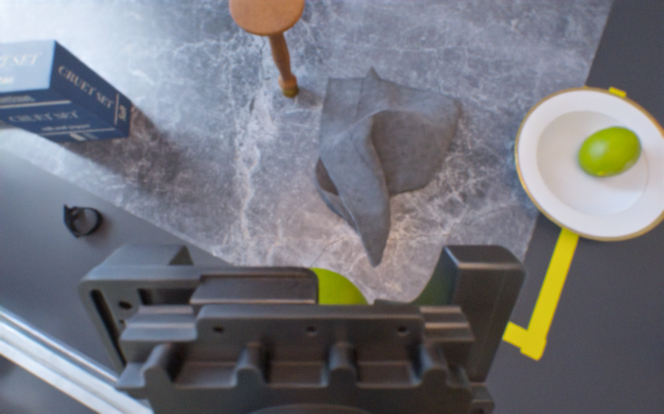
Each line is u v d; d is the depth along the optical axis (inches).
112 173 17.95
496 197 17.04
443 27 19.33
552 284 16.06
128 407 14.35
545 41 18.93
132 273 2.94
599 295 15.90
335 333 2.57
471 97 18.30
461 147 17.68
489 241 16.56
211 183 17.66
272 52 14.92
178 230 17.15
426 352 2.57
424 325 2.54
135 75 19.24
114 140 18.38
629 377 15.09
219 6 20.11
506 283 3.25
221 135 18.25
